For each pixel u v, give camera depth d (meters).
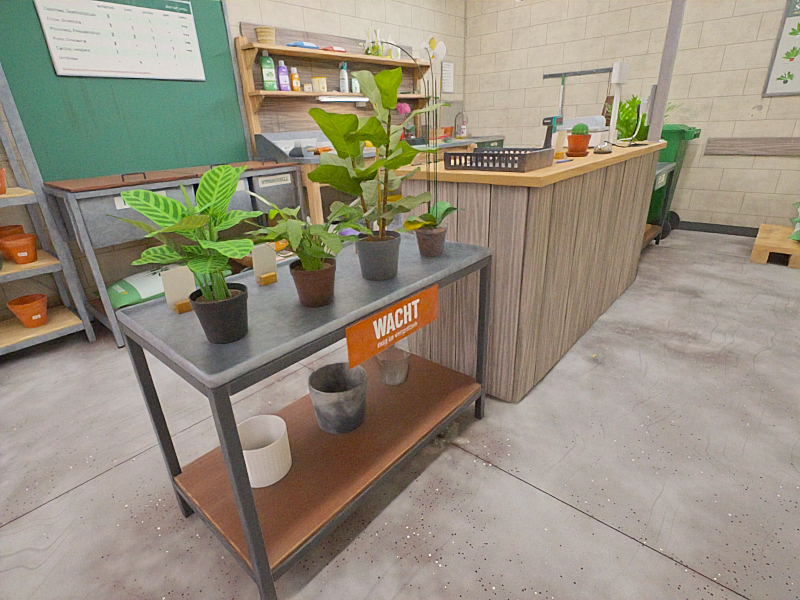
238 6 3.039
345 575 1.126
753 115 3.611
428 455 1.517
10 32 2.192
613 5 4.001
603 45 4.155
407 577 1.114
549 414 1.698
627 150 2.131
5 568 1.184
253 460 1.159
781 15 3.322
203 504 1.153
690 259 3.376
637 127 2.818
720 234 4.007
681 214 4.179
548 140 2.296
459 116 5.303
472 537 1.213
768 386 1.808
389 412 1.486
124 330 1.043
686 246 3.701
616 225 2.264
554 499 1.321
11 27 2.190
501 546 1.184
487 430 1.626
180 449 1.598
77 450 1.616
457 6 4.817
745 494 1.310
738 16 3.480
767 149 3.607
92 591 1.114
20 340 2.212
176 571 1.155
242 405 1.837
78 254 2.660
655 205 3.836
